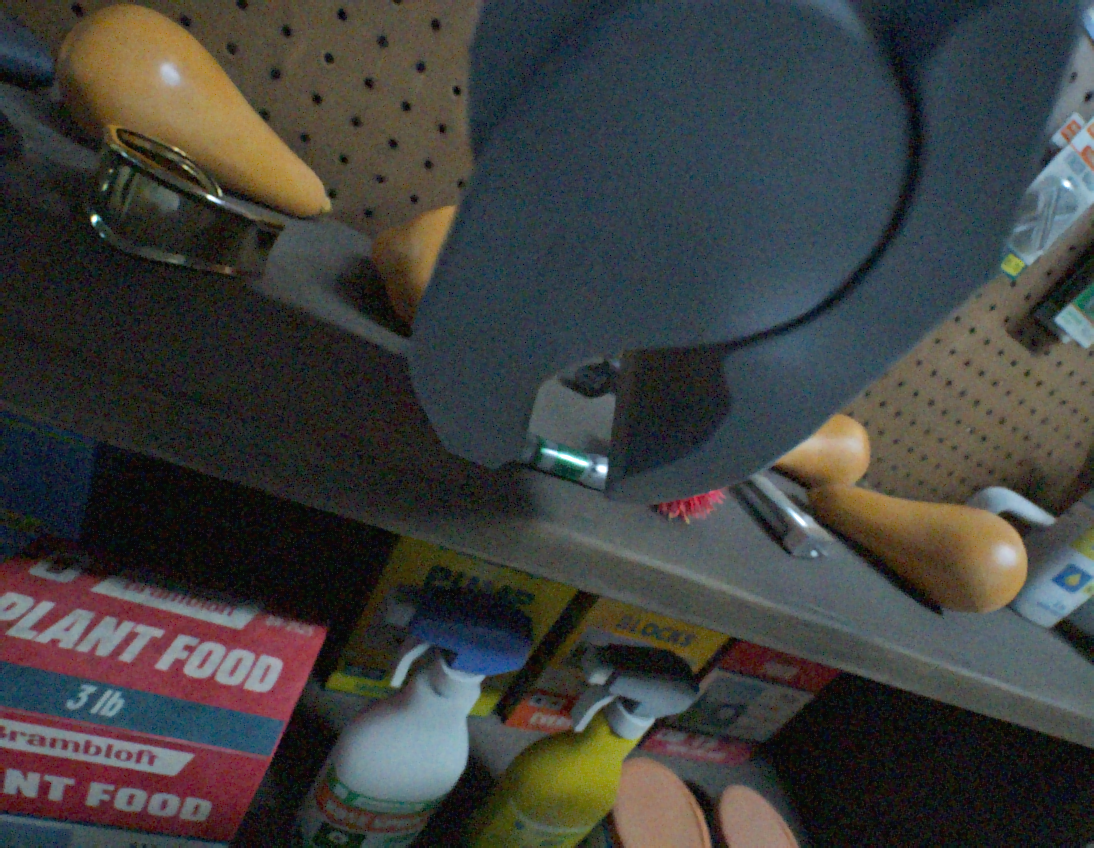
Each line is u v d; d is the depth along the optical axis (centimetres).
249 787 24.4
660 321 7.2
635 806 45.5
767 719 61.0
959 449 54.7
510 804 36.9
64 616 24.1
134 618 25.6
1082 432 56.3
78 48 19.9
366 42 30.7
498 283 7.0
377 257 26.2
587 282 6.8
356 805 32.6
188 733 22.8
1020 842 45.8
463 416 10.7
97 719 21.6
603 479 19.2
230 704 24.6
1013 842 46.2
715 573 19.2
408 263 20.6
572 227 6.1
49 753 21.9
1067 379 52.3
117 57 20.0
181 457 13.1
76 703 21.7
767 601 19.7
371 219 35.4
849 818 58.8
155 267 16.7
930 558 29.3
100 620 24.7
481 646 29.2
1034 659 33.0
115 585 26.4
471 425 11.1
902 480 55.7
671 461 10.7
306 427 13.7
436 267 7.1
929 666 23.6
